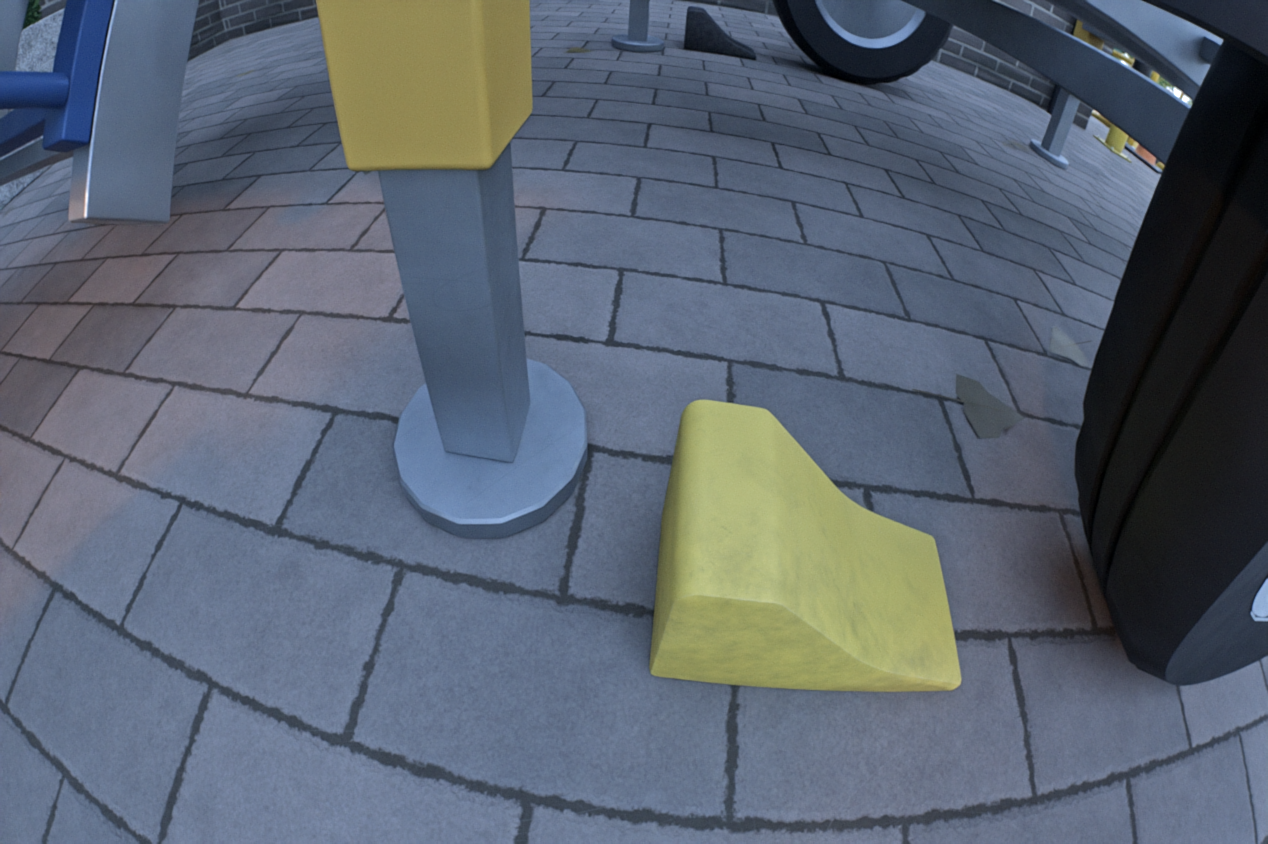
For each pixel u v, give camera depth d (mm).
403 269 238
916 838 206
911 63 1063
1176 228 124
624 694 264
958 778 223
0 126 243
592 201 596
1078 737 224
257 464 345
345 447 359
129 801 185
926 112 1090
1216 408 107
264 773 217
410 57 158
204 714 230
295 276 498
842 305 490
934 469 364
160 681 236
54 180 922
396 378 404
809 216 607
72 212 289
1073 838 185
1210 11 53
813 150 766
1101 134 1902
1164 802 177
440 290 244
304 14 2023
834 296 498
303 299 472
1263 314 81
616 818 223
